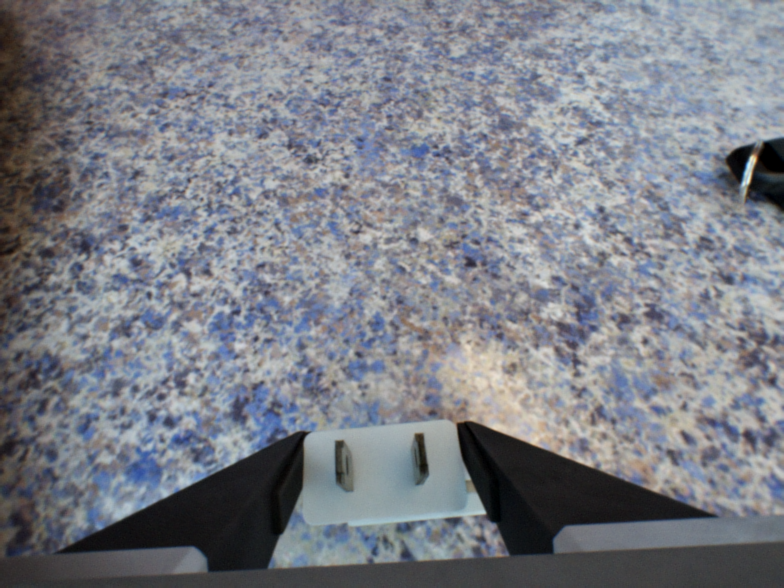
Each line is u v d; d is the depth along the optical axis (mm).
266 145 186
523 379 125
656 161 172
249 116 197
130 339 137
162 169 180
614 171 169
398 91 203
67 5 264
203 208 167
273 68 218
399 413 121
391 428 95
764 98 191
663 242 150
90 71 223
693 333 131
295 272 149
